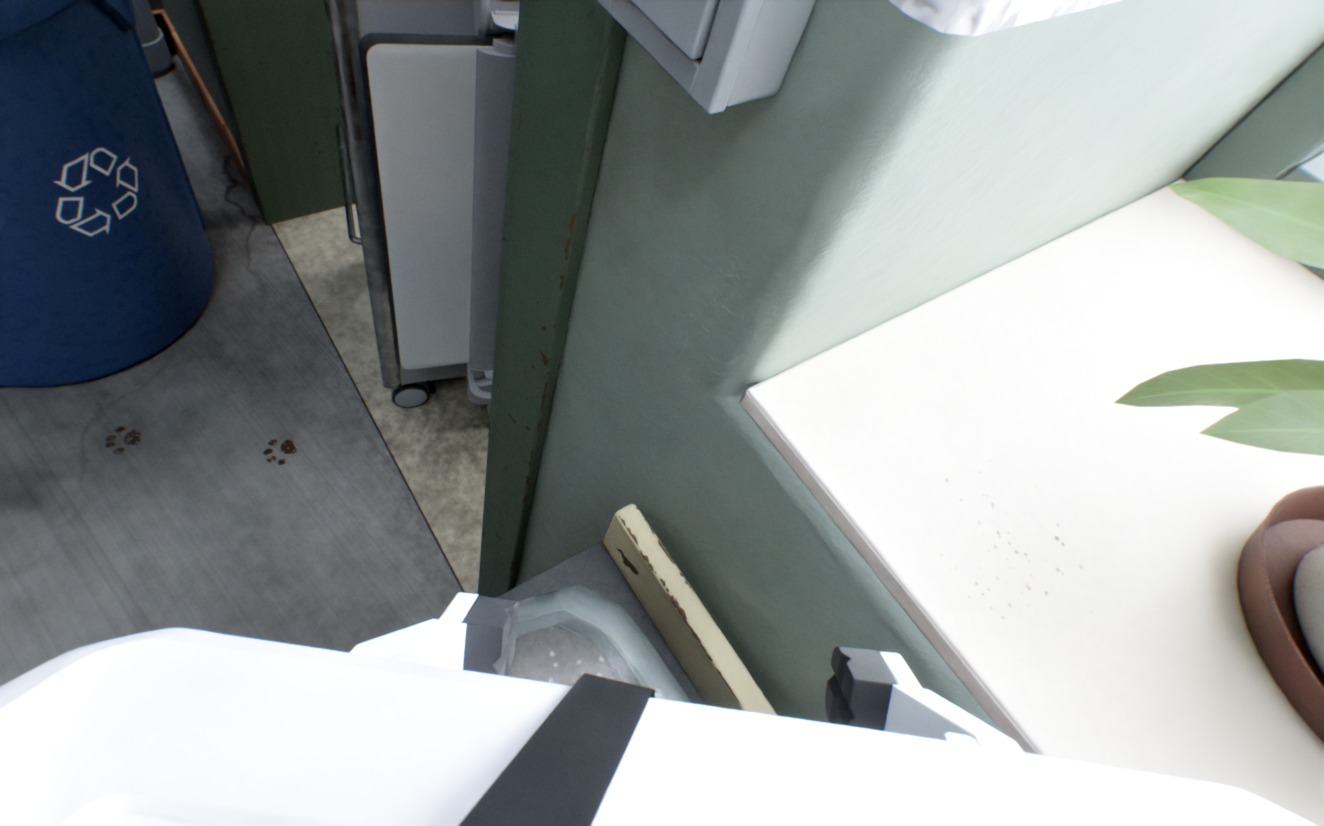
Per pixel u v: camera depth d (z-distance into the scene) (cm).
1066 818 10.0
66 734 9.3
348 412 140.5
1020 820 9.9
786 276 27.9
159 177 121.3
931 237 31.3
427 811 8.8
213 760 9.2
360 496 131.4
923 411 34.2
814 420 32.6
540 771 8.5
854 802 9.8
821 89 23.0
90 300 119.7
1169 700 28.2
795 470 31.9
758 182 27.0
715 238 30.4
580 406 49.7
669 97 29.5
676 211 32.0
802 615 35.7
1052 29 22.1
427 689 11.2
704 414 36.4
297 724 10.1
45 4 89.0
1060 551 31.2
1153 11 25.5
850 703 15.0
